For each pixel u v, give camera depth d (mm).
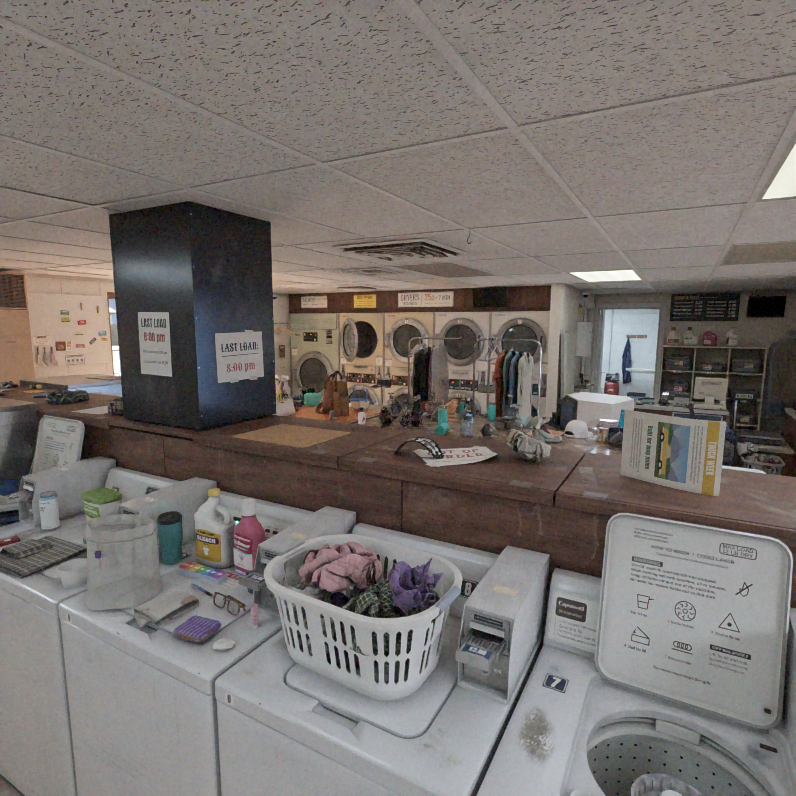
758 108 1164
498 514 1520
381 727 1089
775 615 1113
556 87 1064
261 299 2448
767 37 877
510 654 1139
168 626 1442
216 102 1144
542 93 1093
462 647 1139
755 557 1140
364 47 912
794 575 1178
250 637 1395
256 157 1521
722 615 1158
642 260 3857
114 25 848
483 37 880
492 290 6467
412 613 1163
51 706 1670
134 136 1351
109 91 1092
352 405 5127
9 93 1101
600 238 2901
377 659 1121
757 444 5250
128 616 1492
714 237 2842
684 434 1410
